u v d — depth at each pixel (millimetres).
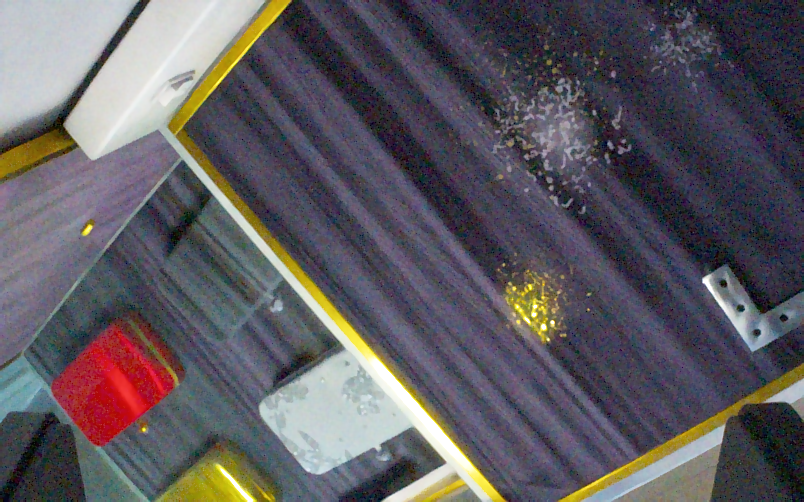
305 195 638
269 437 1042
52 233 785
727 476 102
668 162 530
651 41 505
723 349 563
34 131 602
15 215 651
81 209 796
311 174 629
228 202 671
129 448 1153
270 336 979
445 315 633
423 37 558
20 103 540
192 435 1093
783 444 92
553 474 653
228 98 630
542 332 609
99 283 1051
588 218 564
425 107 577
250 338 991
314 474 1038
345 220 634
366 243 634
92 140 596
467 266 611
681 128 519
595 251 571
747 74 491
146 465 1154
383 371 673
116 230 1001
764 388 562
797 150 496
